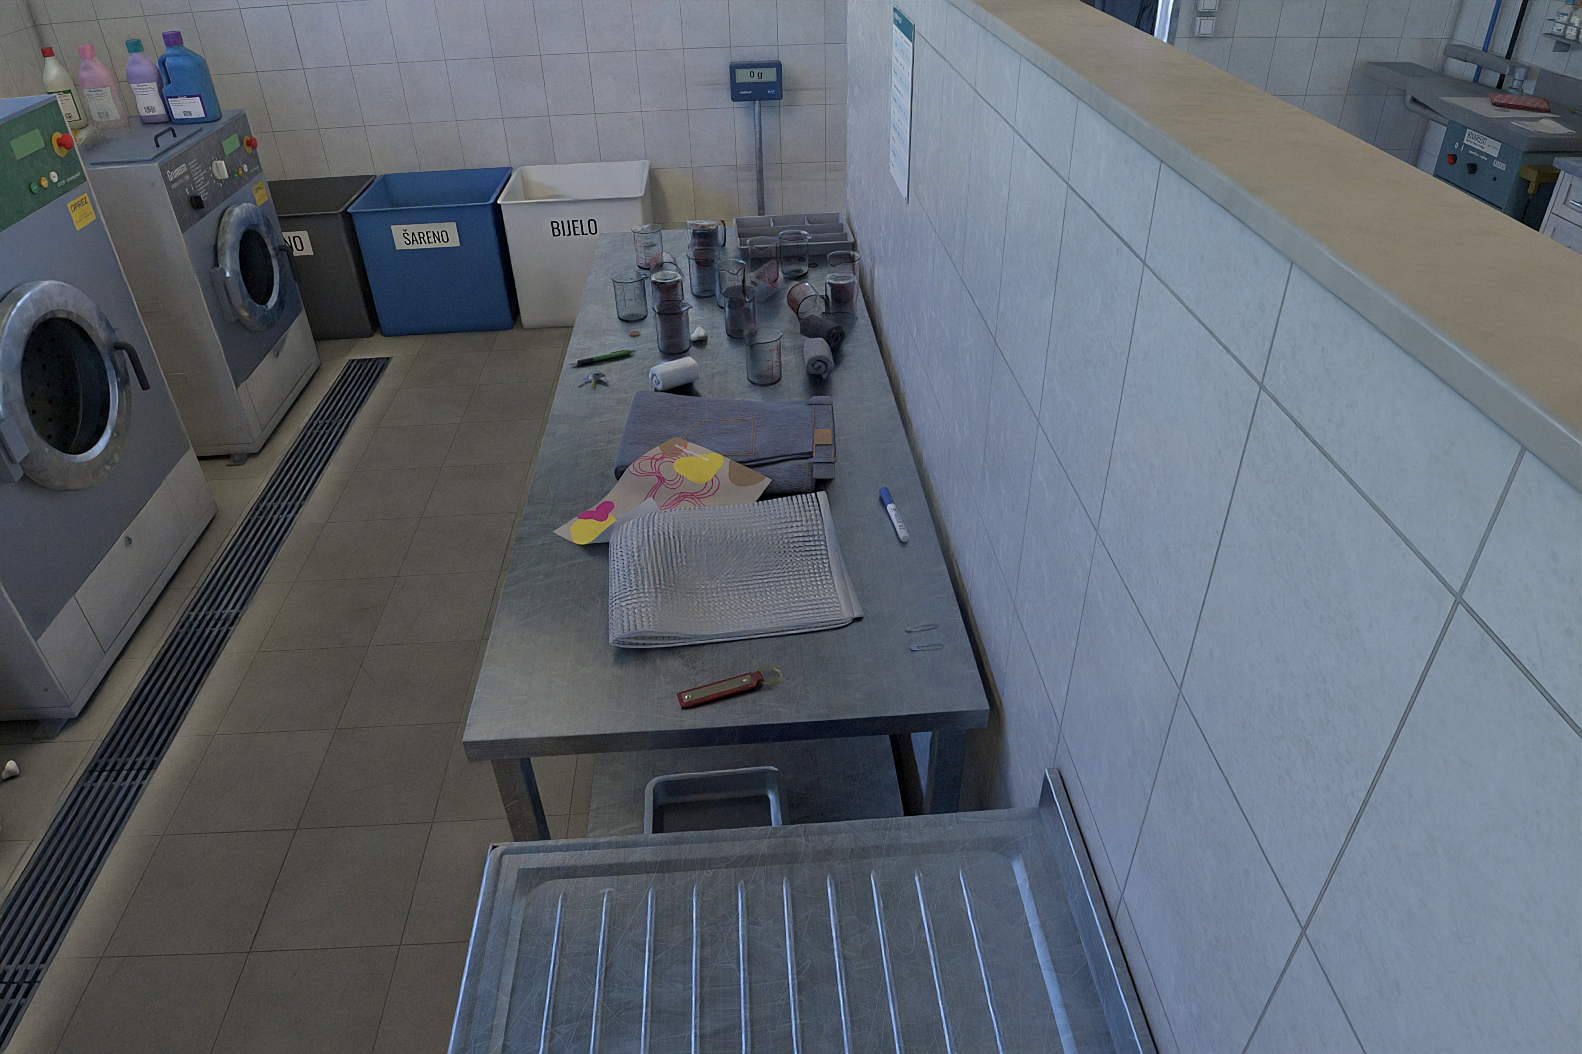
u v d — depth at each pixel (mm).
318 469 3408
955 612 1431
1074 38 994
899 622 1416
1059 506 1009
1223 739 670
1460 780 435
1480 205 561
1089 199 869
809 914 992
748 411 1844
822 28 4219
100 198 2936
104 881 2059
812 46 4257
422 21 4085
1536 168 3323
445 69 4199
